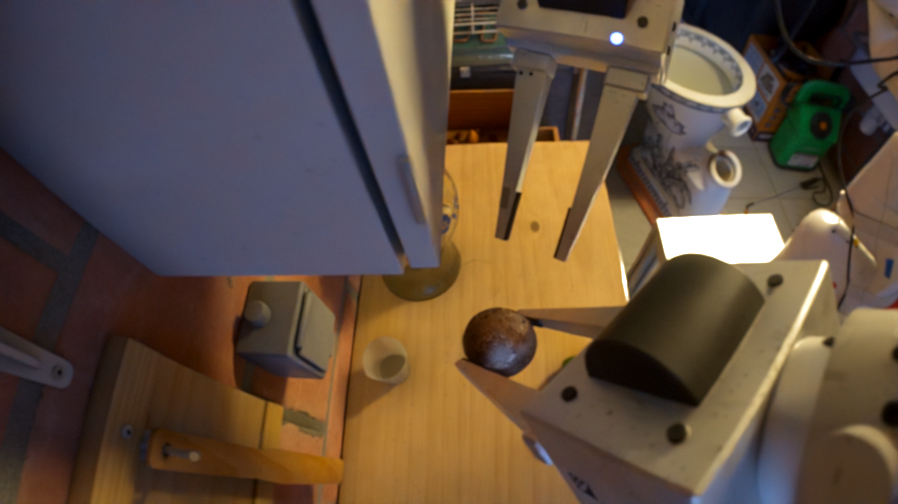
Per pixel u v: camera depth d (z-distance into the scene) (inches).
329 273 8.97
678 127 52.90
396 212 7.09
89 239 7.39
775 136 68.38
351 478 20.54
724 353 4.32
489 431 21.36
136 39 3.85
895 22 11.29
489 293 25.43
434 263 8.64
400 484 20.26
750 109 71.68
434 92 8.54
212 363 11.60
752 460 3.60
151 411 8.10
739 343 4.44
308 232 7.53
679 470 3.52
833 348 3.19
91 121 4.87
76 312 6.90
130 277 8.56
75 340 6.80
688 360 4.21
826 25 61.88
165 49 4.03
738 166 51.89
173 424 8.77
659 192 64.39
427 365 23.50
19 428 5.25
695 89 58.59
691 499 3.21
